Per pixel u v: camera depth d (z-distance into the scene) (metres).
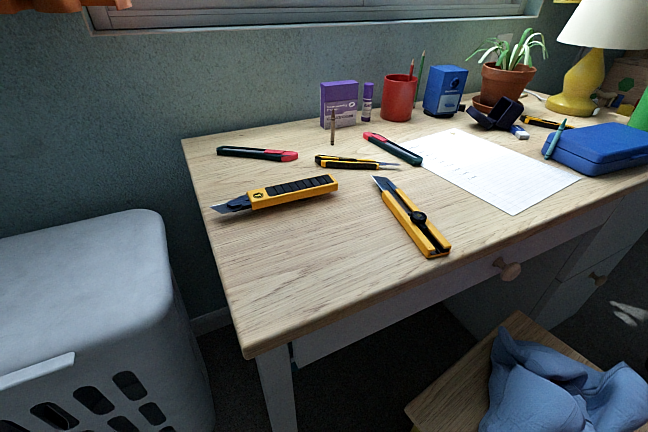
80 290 0.485
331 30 0.703
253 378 0.942
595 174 0.549
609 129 0.620
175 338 0.558
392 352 1.014
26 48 0.503
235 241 0.406
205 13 0.624
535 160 0.603
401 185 0.524
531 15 0.974
